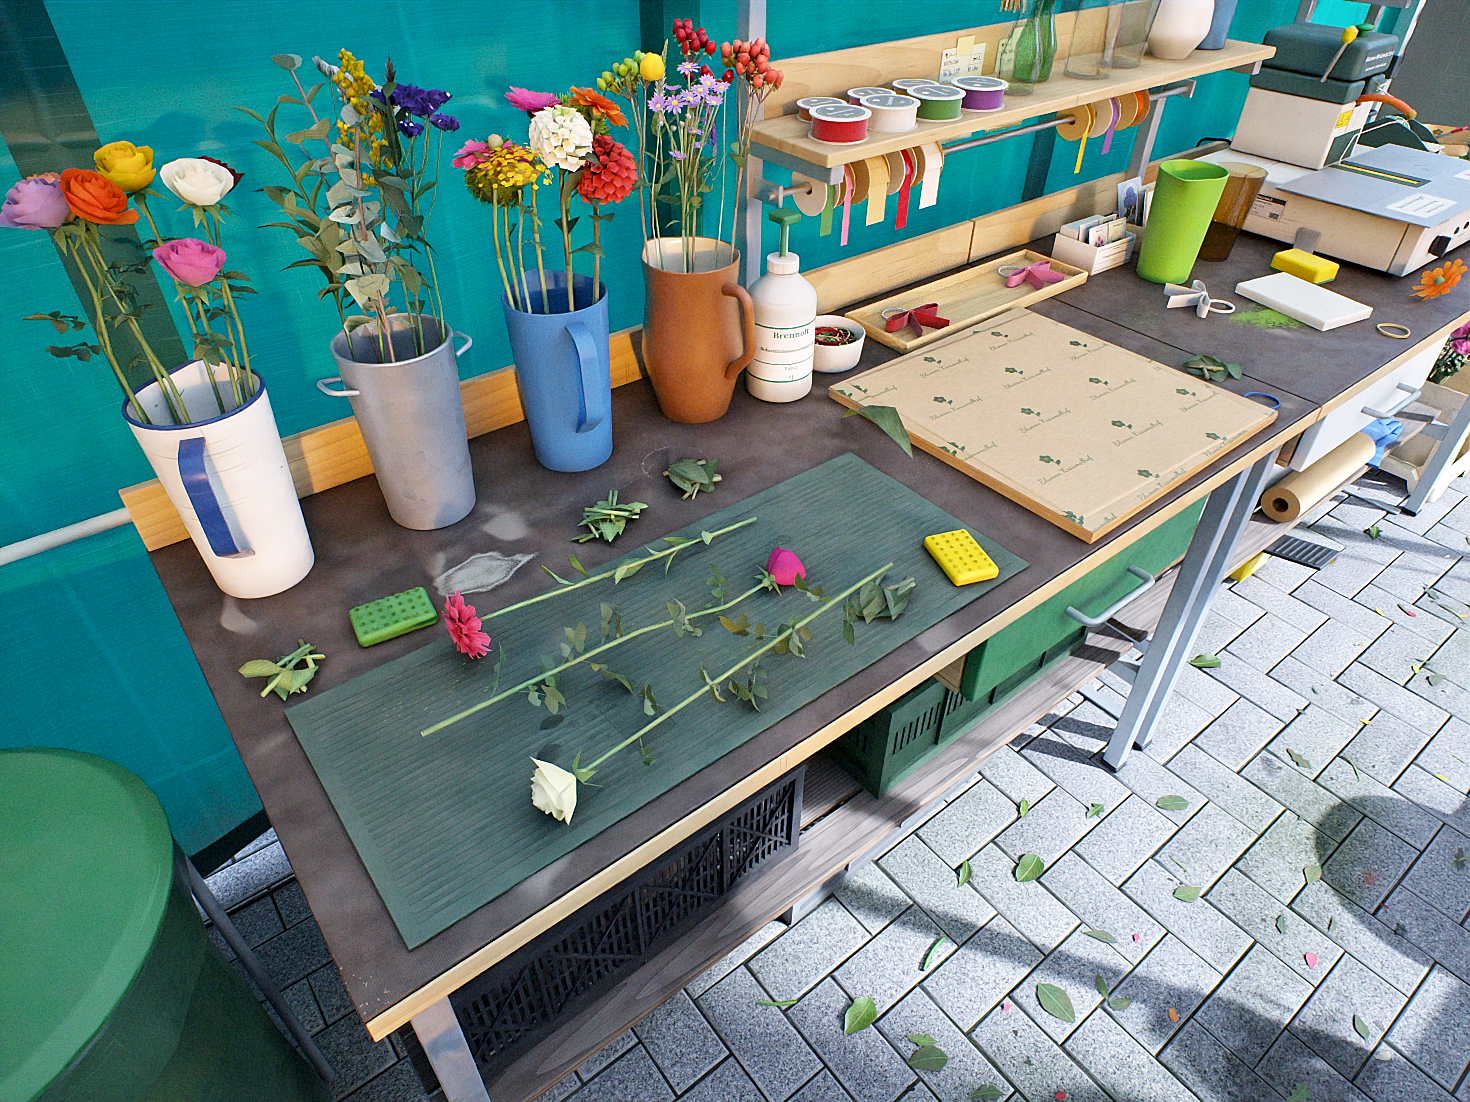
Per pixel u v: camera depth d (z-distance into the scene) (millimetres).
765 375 1376
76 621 1351
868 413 1309
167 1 1050
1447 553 2568
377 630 991
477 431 1320
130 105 1086
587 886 780
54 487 1247
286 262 1263
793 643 967
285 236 1245
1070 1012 1578
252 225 1218
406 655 978
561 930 1143
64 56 1033
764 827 1380
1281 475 2240
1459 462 2780
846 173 1381
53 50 1026
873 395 1389
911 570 1092
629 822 824
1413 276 1805
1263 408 1367
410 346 1118
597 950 1232
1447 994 1609
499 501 1203
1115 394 1395
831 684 950
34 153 1067
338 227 960
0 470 1195
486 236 1429
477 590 1066
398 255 994
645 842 811
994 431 1311
